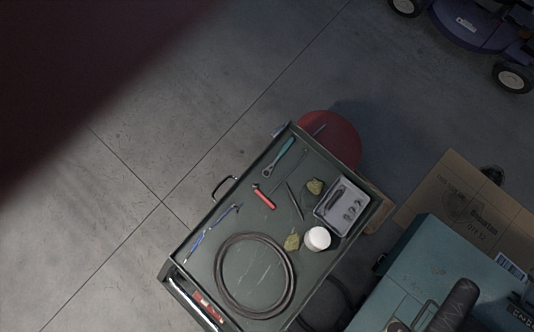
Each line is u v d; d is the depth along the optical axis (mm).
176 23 92
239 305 2045
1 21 93
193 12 93
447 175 3034
